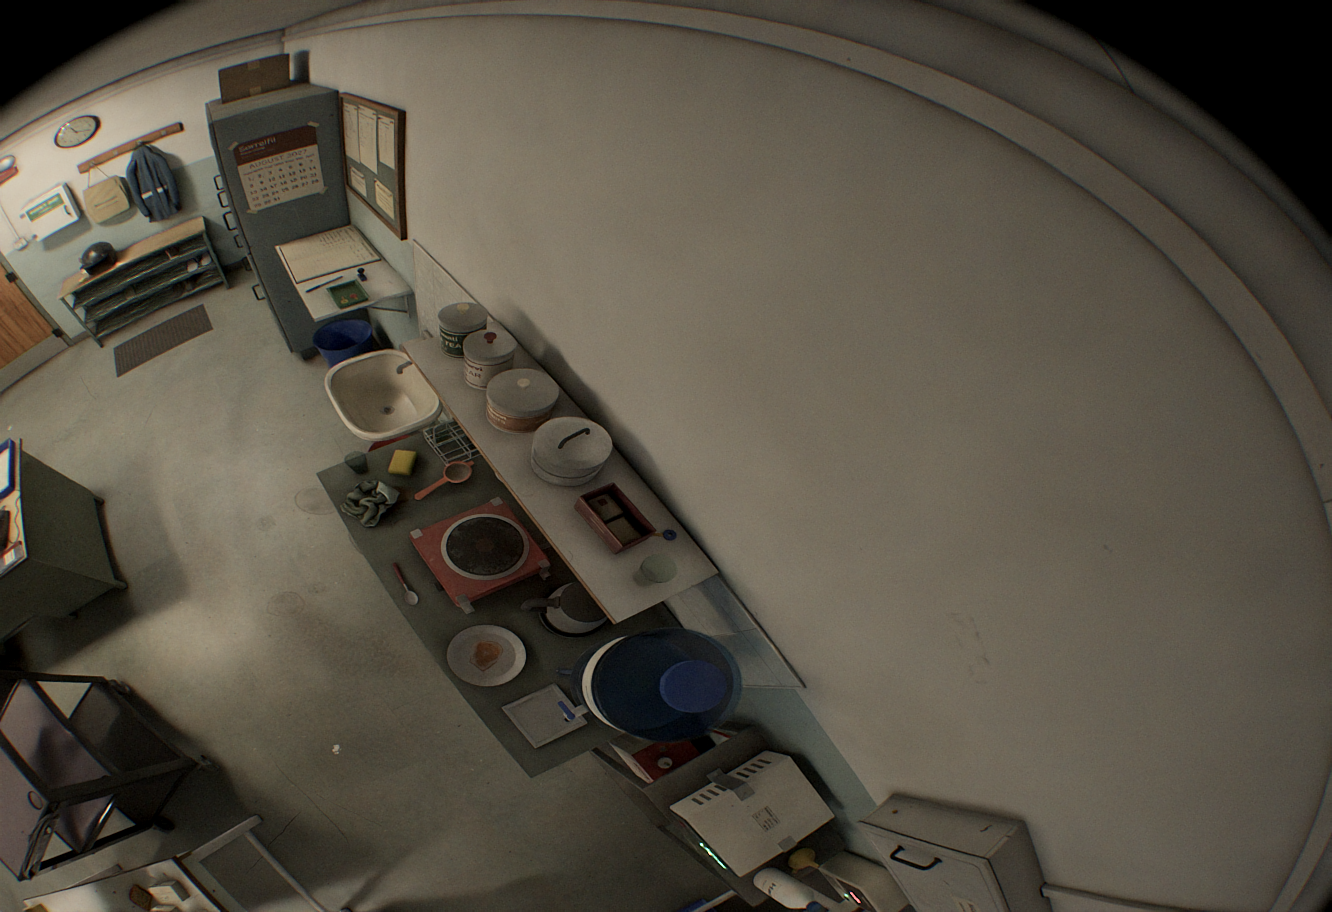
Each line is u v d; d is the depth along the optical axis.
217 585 1.891
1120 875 0.341
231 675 1.799
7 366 1.612
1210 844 0.199
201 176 1.374
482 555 1.224
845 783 1.010
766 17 0.114
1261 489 0.148
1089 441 0.278
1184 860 0.232
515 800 1.894
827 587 0.708
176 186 1.300
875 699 0.751
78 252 1.295
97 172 0.788
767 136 0.279
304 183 1.125
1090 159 0.091
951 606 0.518
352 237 1.420
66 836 0.867
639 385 0.782
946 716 0.614
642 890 1.851
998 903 0.485
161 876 0.886
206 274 2.207
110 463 1.895
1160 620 0.277
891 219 0.280
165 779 1.426
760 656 1.007
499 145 0.546
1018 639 0.448
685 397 0.708
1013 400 0.319
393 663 1.969
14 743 0.917
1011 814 0.553
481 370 0.892
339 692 1.886
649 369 0.730
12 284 1.078
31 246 0.940
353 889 1.611
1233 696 0.205
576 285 0.717
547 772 1.956
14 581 1.113
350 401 1.515
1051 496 0.339
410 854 1.727
